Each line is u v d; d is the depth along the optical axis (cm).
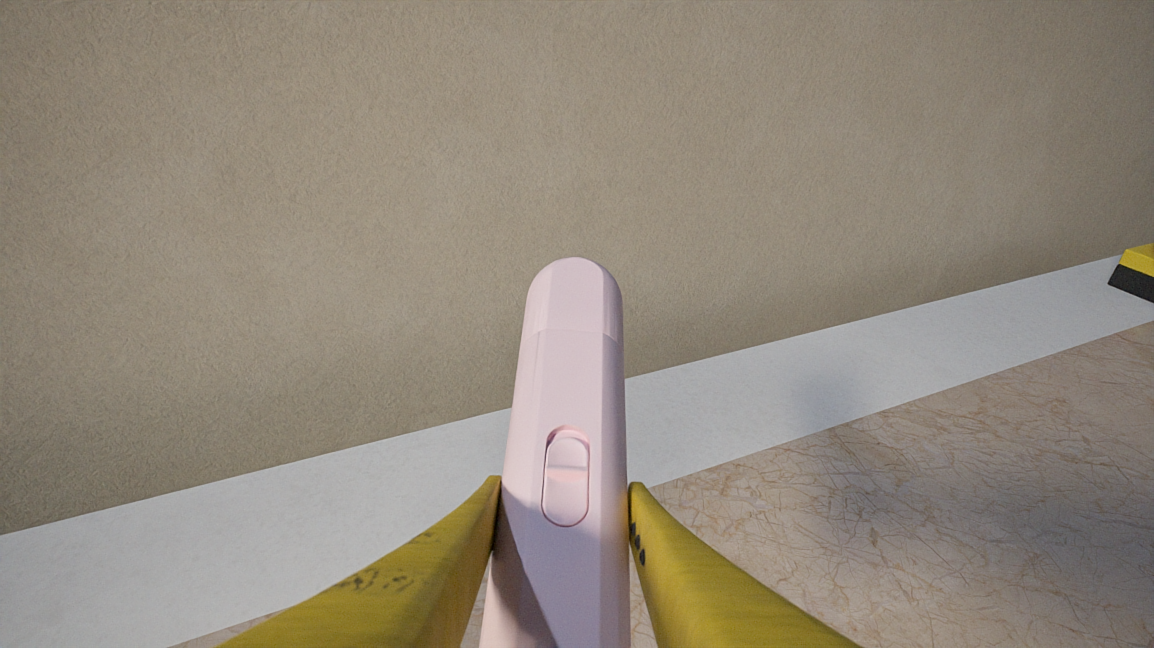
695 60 57.3
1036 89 77.0
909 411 59.5
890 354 68.3
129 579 41.0
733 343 78.6
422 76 48.9
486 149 53.8
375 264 55.1
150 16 40.7
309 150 48.4
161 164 45.1
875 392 62.1
